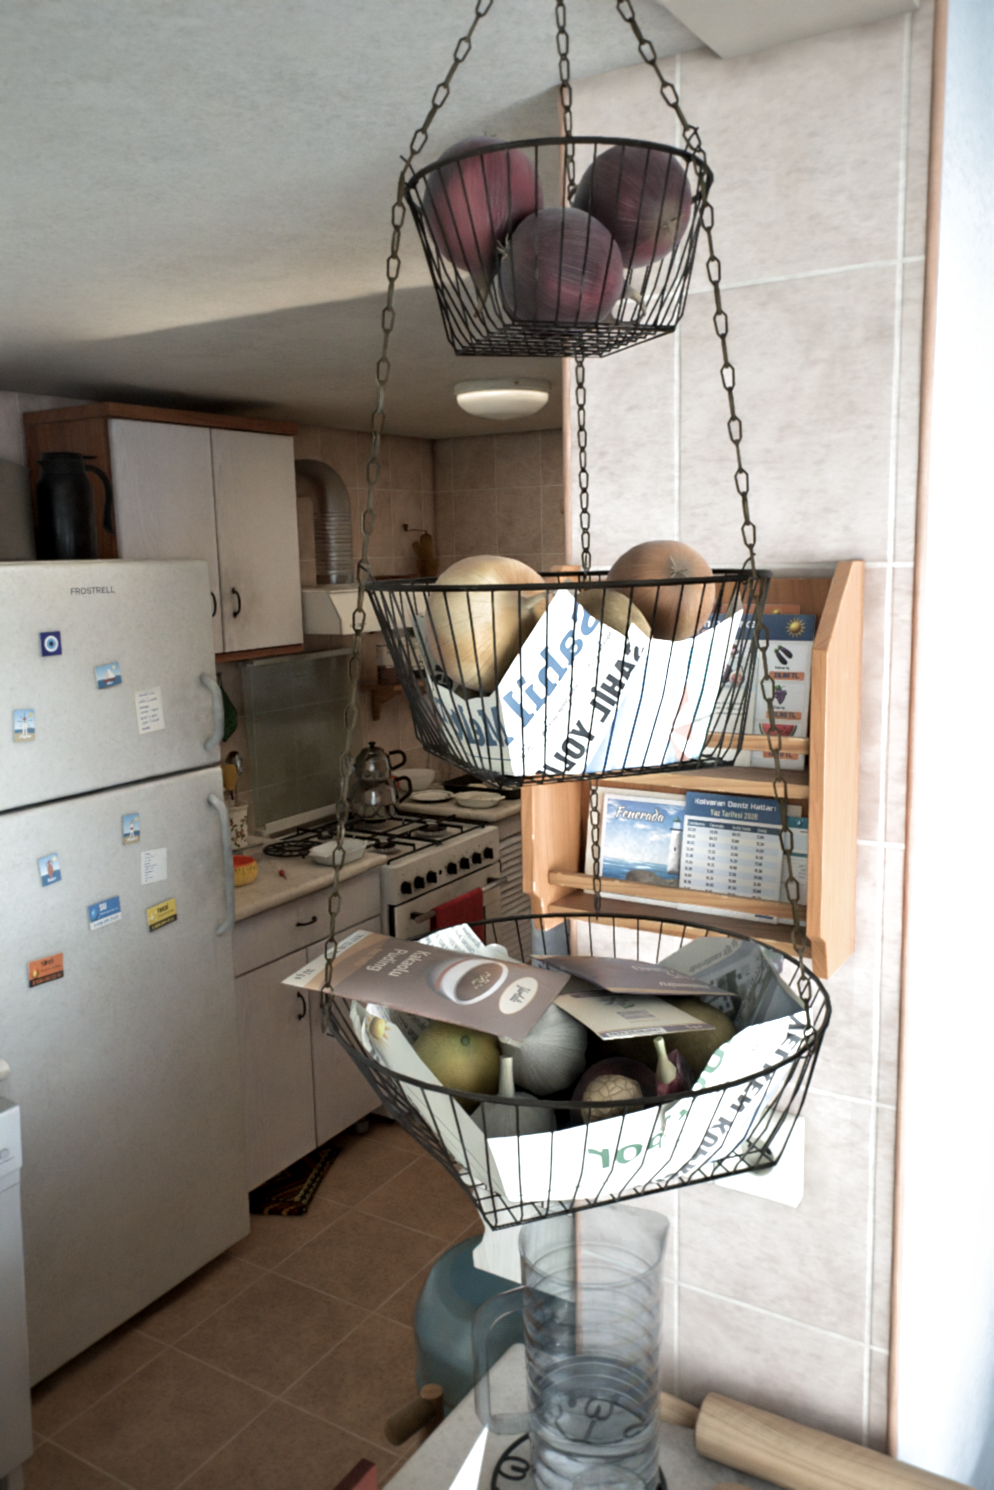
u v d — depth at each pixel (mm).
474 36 1015
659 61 1070
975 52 1044
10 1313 2181
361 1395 2569
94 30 988
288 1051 3301
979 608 1238
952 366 1054
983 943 1397
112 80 1091
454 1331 2770
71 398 3237
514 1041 679
